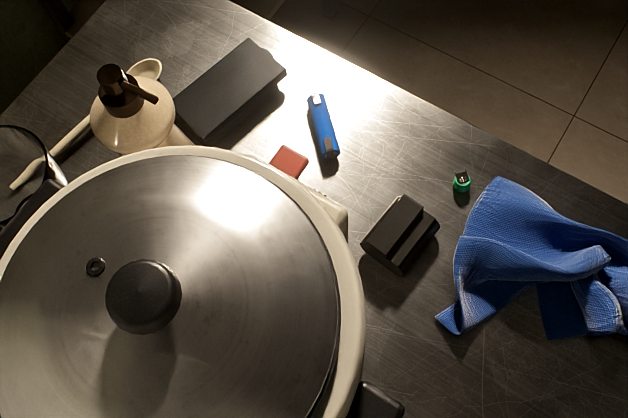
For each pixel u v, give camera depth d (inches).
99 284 15.96
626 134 65.13
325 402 15.93
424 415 21.70
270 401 15.16
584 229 22.74
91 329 15.55
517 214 23.63
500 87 67.80
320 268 16.59
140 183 17.39
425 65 69.21
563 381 21.93
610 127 65.50
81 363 15.29
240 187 17.37
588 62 68.51
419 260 23.75
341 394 15.98
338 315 16.38
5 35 56.36
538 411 21.60
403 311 23.06
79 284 16.02
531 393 21.83
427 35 70.66
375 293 23.35
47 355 15.45
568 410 21.57
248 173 17.78
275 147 25.77
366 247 23.31
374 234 22.84
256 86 25.76
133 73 27.04
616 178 63.36
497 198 24.15
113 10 28.70
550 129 65.70
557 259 23.03
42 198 19.75
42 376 15.35
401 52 69.96
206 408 14.85
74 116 26.70
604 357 22.17
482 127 66.10
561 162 64.25
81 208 17.22
